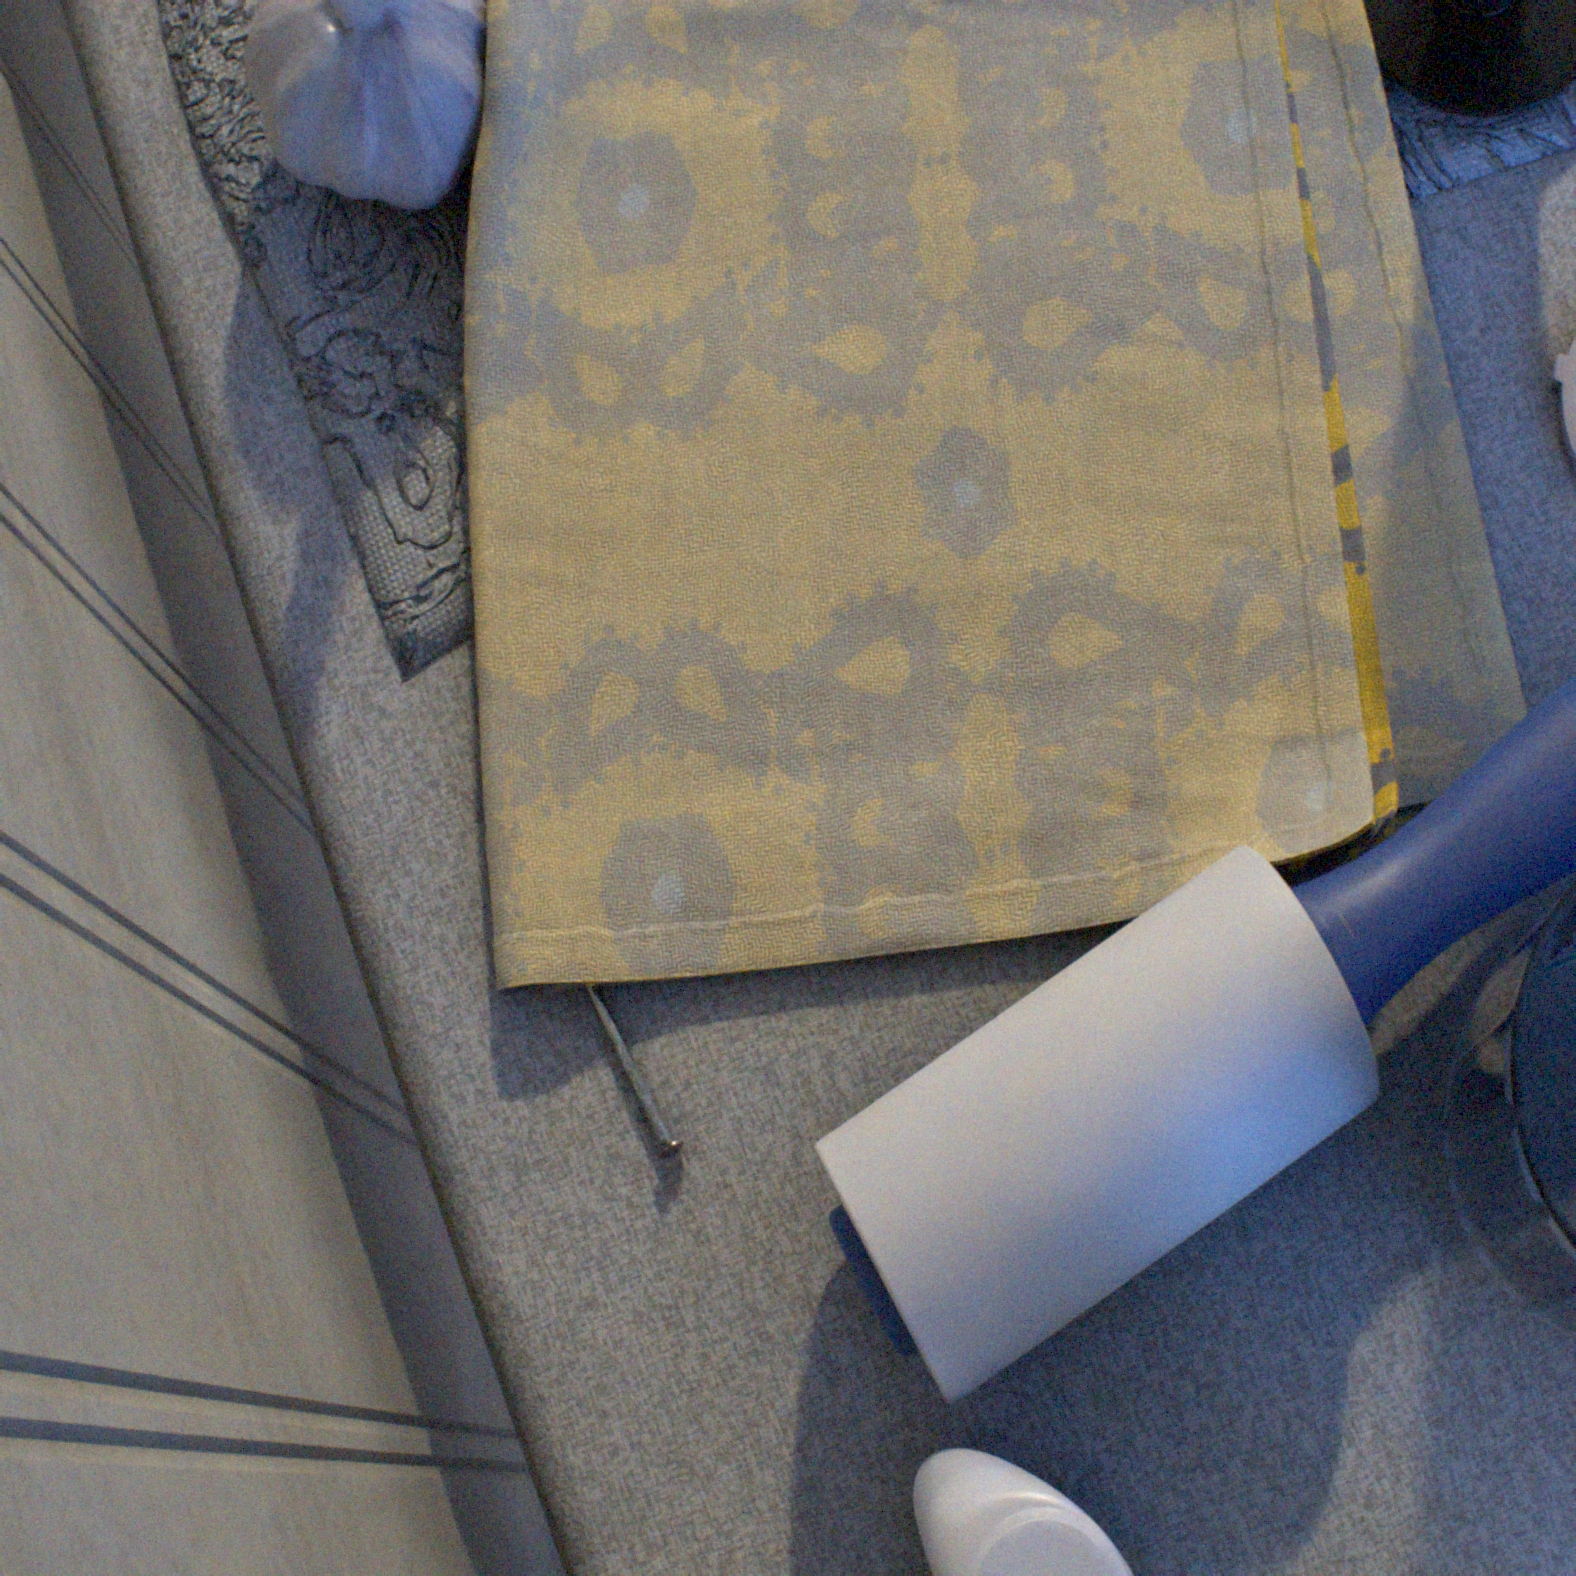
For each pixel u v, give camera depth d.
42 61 0.683
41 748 0.435
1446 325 0.546
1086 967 0.486
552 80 0.551
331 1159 0.555
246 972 0.539
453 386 0.560
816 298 0.552
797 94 0.563
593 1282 0.520
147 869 0.482
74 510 0.529
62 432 0.544
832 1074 0.525
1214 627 0.532
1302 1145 0.481
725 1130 0.524
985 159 0.556
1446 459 0.538
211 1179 0.445
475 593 0.542
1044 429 0.543
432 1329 0.598
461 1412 0.594
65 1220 0.354
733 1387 0.514
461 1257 0.528
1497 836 0.488
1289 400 0.541
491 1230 0.524
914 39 0.563
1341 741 0.523
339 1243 0.531
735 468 0.546
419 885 0.539
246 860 0.583
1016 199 0.554
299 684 0.551
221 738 0.606
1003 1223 0.466
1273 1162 0.480
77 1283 0.349
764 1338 0.515
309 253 0.569
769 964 0.525
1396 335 0.544
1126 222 0.551
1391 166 0.549
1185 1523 0.501
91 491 0.554
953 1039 0.524
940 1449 0.508
